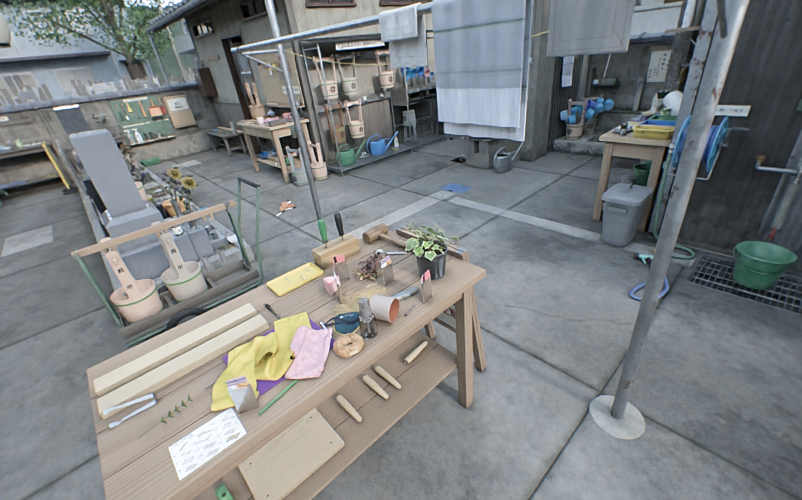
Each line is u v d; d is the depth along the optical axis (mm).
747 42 2075
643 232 2951
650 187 2788
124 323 2221
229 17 5637
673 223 1109
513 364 1898
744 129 2068
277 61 4968
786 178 2180
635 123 3099
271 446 1332
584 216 3311
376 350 1055
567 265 2648
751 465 1362
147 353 1100
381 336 1095
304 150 2745
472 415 1663
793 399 1573
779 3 1936
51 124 6236
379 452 1555
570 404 1661
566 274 2551
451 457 1504
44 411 1944
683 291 2266
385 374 1561
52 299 2980
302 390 946
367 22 1360
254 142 7055
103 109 6635
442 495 1381
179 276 2224
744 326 1964
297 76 4786
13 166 6077
